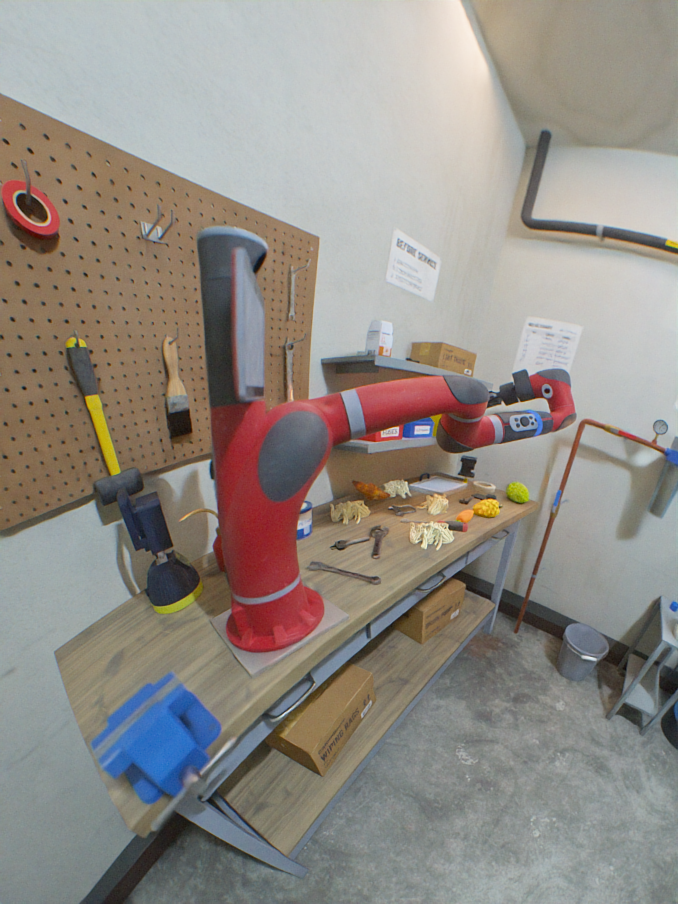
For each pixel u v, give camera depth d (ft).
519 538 6.056
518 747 4.960
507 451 5.018
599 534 5.367
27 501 0.573
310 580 2.141
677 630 4.424
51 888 0.961
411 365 2.316
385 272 1.763
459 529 3.203
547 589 6.529
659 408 3.611
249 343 0.606
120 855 1.750
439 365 2.798
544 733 5.259
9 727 0.740
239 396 0.654
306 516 2.426
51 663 1.005
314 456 1.149
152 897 1.961
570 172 1.417
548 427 2.598
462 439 2.229
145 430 1.059
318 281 1.376
